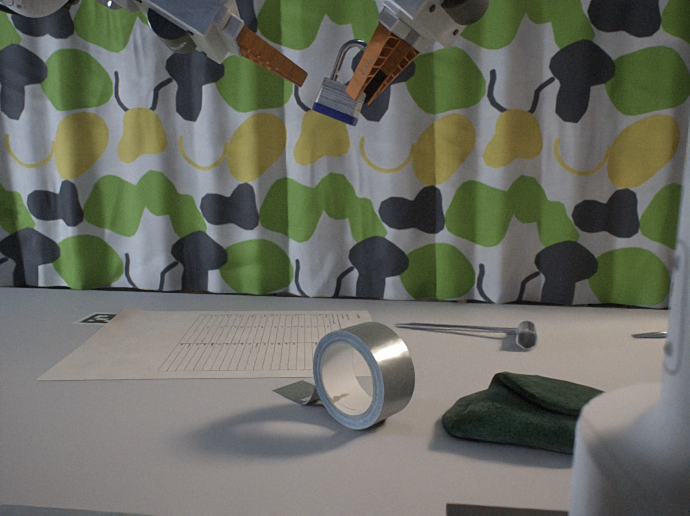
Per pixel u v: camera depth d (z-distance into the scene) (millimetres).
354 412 418
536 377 424
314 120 826
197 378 511
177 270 896
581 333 680
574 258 827
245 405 453
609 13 779
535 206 833
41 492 326
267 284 879
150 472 349
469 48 800
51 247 908
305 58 813
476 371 541
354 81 465
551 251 835
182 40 454
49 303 795
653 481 133
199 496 324
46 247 906
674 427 143
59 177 886
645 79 787
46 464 357
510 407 390
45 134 882
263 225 861
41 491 327
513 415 383
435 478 347
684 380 139
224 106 843
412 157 821
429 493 331
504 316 759
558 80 795
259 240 862
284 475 348
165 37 444
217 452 376
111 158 881
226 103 842
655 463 140
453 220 836
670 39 768
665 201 798
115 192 890
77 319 711
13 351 581
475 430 386
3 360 552
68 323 691
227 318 725
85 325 684
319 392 436
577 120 796
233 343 617
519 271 852
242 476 346
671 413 145
